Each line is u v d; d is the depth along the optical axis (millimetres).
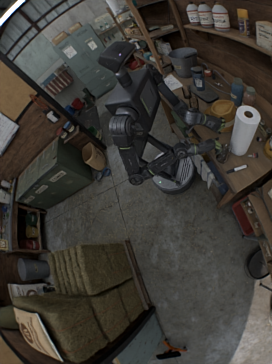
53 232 2246
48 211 2525
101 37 2287
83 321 527
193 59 885
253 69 549
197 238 1332
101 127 2753
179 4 578
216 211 1354
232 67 726
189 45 1003
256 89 641
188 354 632
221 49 684
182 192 1522
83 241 1900
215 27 448
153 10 913
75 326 453
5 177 1990
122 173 2072
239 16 266
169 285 1226
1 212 1887
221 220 1295
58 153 1670
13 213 1760
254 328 503
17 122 1362
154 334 847
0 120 1184
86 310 612
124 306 917
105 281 936
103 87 3117
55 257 1006
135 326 769
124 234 1693
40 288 1574
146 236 1573
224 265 1087
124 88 600
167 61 1236
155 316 1091
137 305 1030
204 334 753
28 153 1847
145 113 653
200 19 479
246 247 1057
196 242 1319
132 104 558
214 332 720
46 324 403
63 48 1938
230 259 1086
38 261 1888
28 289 1363
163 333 934
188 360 561
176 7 632
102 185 2146
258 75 542
